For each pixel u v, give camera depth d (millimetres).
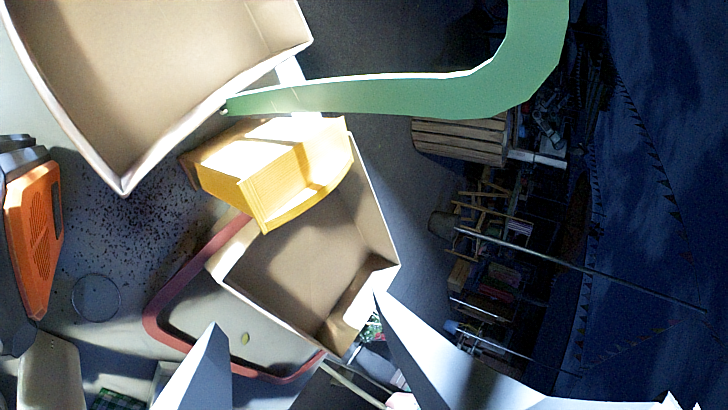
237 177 137
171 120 194
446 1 1920
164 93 181
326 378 1944
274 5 194
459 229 2626
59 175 114
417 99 89
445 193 2966
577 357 3829
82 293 153
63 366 106
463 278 4306
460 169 3234
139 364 208
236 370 317
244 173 137
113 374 179
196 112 184
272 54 242
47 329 117
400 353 66
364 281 504
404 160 1992
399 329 63
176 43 171
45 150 96
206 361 65
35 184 65
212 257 228
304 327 430
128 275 193
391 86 90
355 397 2580
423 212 2563
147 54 154
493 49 3540
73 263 144
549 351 8847
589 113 5870
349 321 459
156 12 143
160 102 180
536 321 8860
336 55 1180
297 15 194
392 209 2039
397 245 2282
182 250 240
